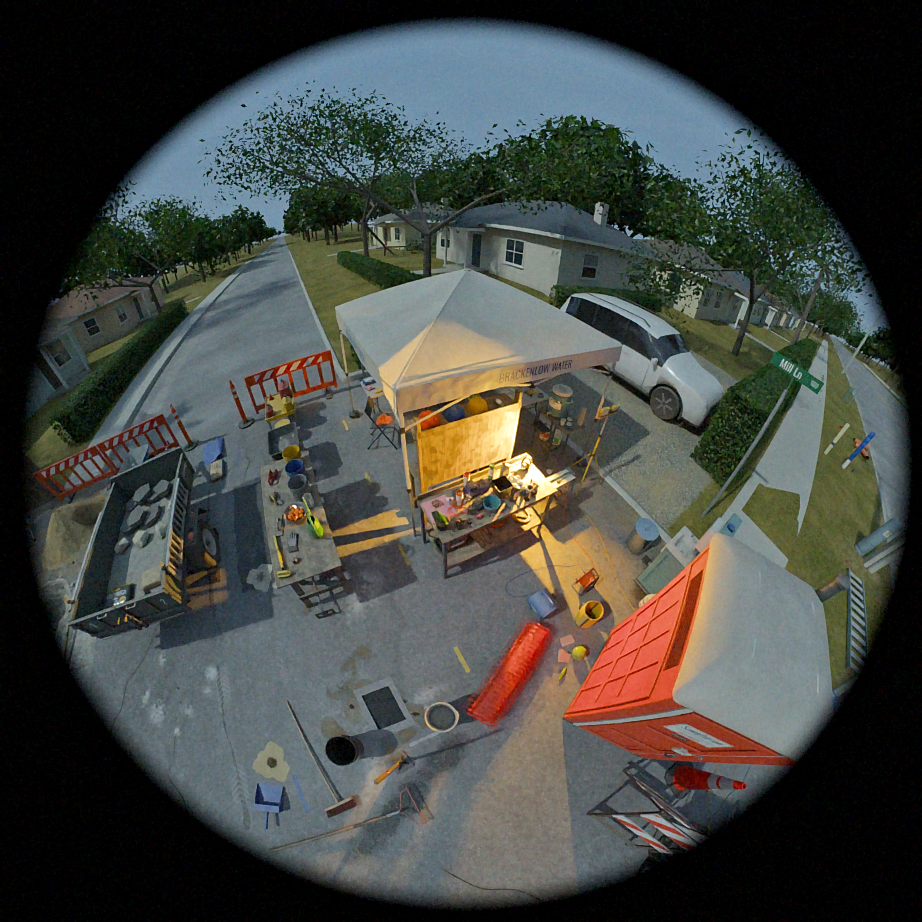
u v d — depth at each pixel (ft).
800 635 3.185
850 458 17.012
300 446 15.108
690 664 3.720
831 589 3.517
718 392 17.735
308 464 12.680
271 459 14.330
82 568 6.411
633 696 4.858
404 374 8.719
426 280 12.537
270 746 6.492
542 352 10.702
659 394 18.906
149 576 7.960
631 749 6.481
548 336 11.309
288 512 10.715
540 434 17.253
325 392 21.185
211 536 11.407
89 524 10.948
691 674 3.543
